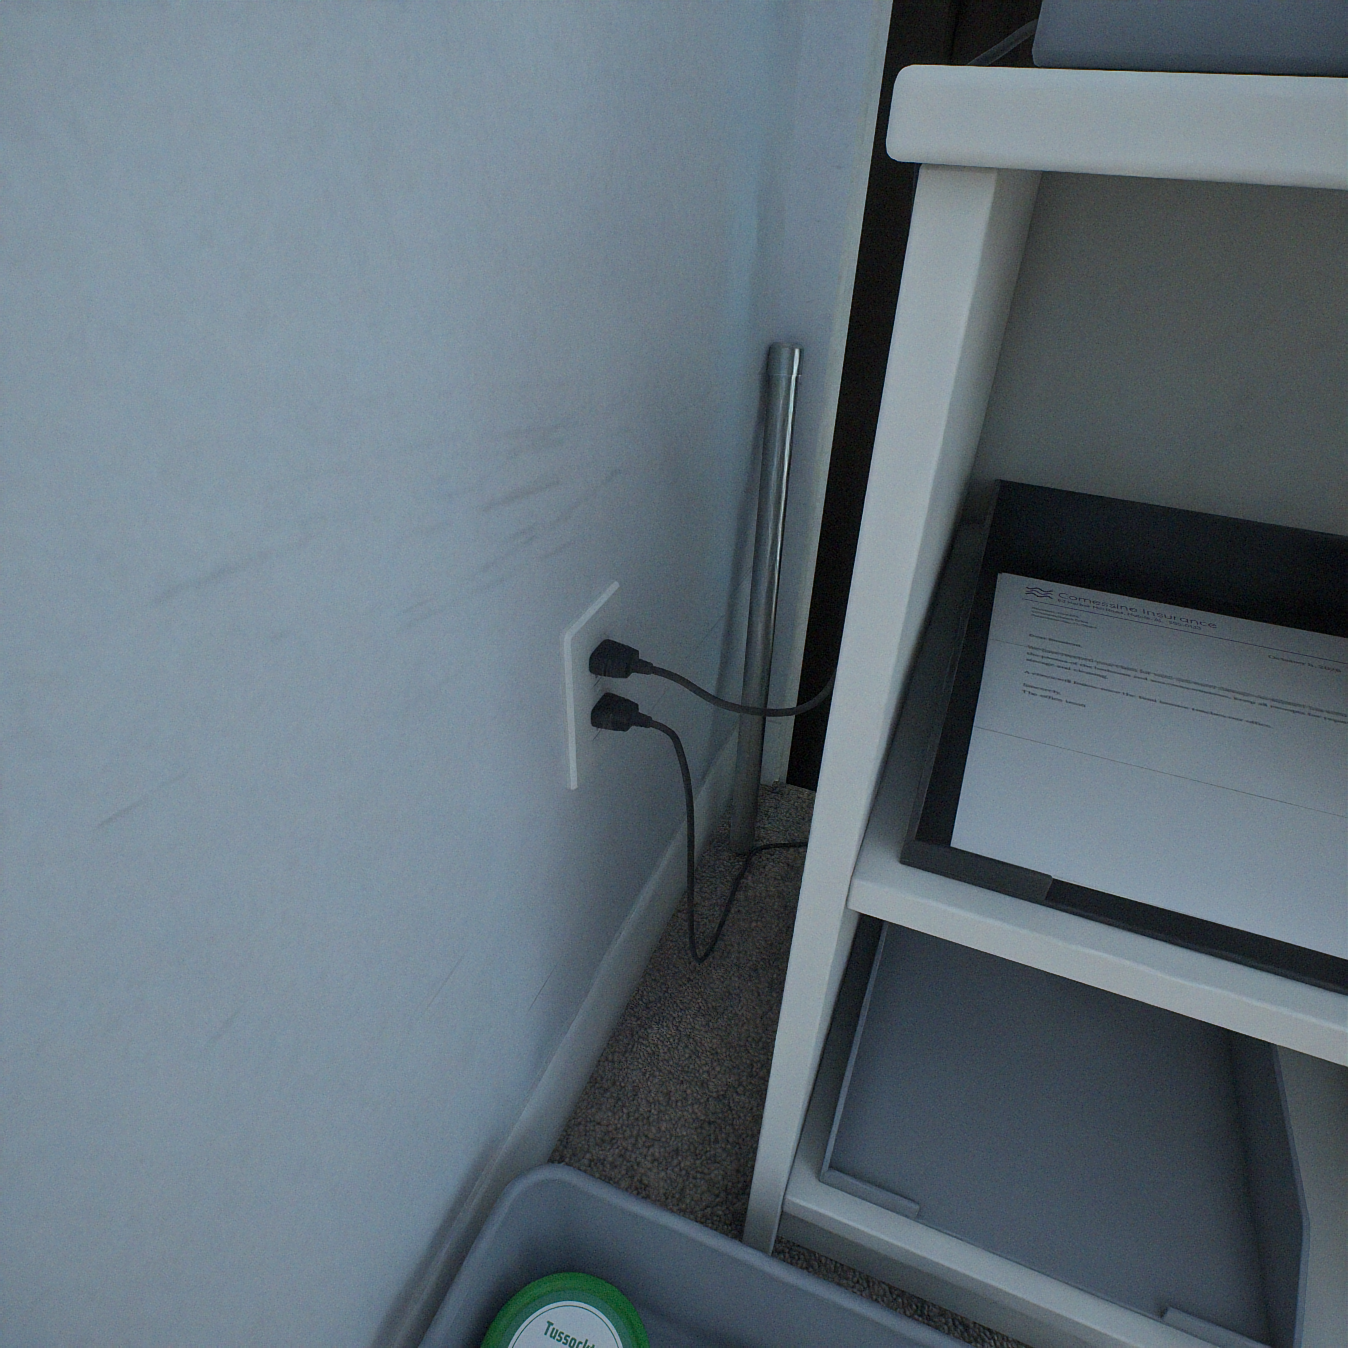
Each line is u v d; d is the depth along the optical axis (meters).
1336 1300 0.499
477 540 0.369
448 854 0.411
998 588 0.580
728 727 0.911
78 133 0.184
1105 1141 0.566
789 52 0.592
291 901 0.310
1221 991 0.333
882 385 0.732
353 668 0.312
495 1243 0.498
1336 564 0.539
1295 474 0.579
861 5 0.589
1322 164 0.188
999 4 0.608
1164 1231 0.522
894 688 0.341
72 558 0.205
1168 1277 0.502
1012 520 0.599
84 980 0.236
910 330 0.247
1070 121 0.200
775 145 0.611
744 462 0.729
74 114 0.183
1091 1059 0.613
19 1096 0.226
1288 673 0.505
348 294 0.267
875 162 0.649
